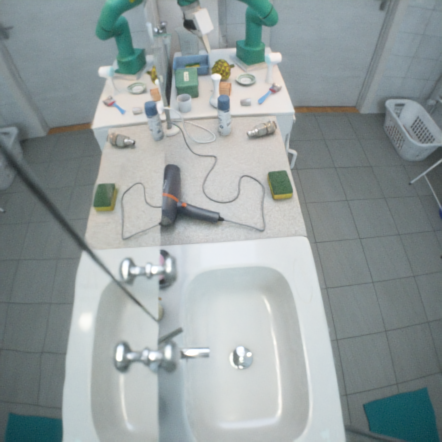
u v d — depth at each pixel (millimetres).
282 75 2243
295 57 2104
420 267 1686
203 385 761
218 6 1677
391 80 2171
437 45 1858
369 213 1915
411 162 2158
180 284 798
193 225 910
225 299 894
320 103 2493
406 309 1552
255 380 770
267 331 842
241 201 952
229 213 929
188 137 1118
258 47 1333
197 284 848
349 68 2180
